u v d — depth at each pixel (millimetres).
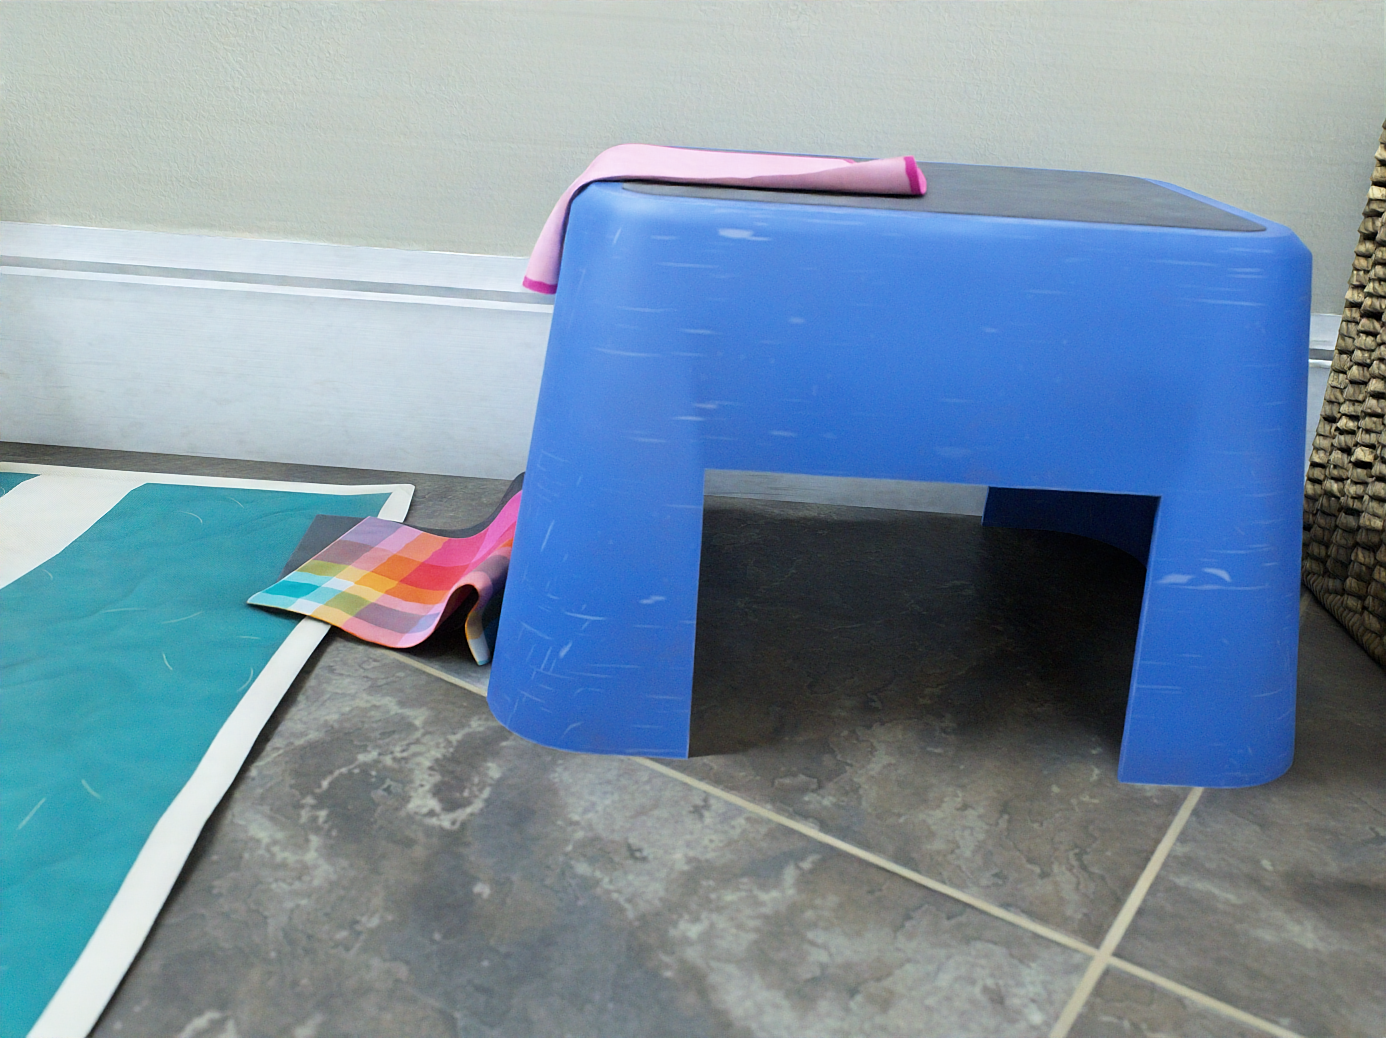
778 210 488
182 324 805
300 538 704
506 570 599
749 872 465
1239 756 534
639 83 753
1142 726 530
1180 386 498
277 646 588
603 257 495
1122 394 499
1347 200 753
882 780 527
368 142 774
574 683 527
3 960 394
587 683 526
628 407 500
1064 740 565
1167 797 528
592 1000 401
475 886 449
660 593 517
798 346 494
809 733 558
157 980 398
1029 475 506
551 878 455
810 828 493
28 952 398
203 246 796
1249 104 737
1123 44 730
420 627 616
